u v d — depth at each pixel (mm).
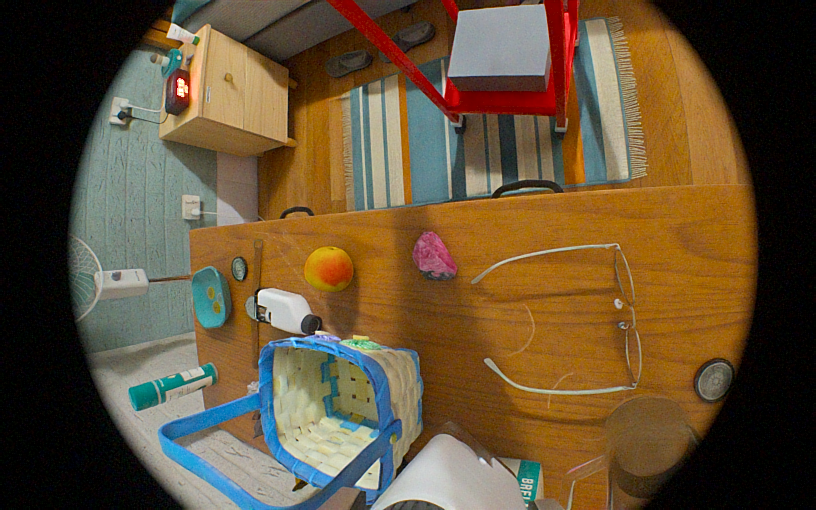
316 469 306
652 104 873
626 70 901
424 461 89
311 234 441
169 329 1287
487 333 328
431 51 1216
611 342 273
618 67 909
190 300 1386
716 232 229
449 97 953
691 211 239
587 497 280
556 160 1014
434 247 325
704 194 233
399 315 378
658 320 254
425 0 1219
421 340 365
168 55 1132
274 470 492
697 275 238
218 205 1519
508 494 107
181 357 1035
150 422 594
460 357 343
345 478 191
